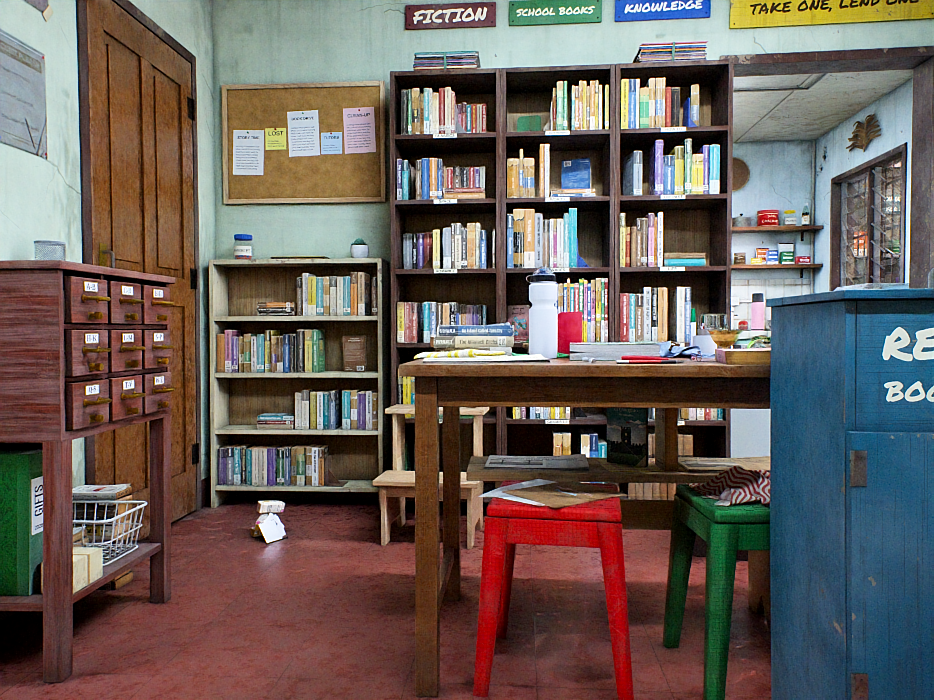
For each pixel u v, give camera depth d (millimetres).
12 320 1756
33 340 1753
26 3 2267
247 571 2547
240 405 3615
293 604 2239
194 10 3405
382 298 3388
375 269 3547
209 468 3542
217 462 3485
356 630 2043
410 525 3127
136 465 2870
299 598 2288
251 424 3613
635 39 3433
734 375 1575
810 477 1321
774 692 1522
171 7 3184
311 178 3555
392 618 2126
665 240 3434
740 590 2354
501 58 3484
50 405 1752
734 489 1764
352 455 3575
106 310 1915
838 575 1210
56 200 2394
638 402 1633
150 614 2173
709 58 3407
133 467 2848
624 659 1622
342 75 3547
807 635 1343
